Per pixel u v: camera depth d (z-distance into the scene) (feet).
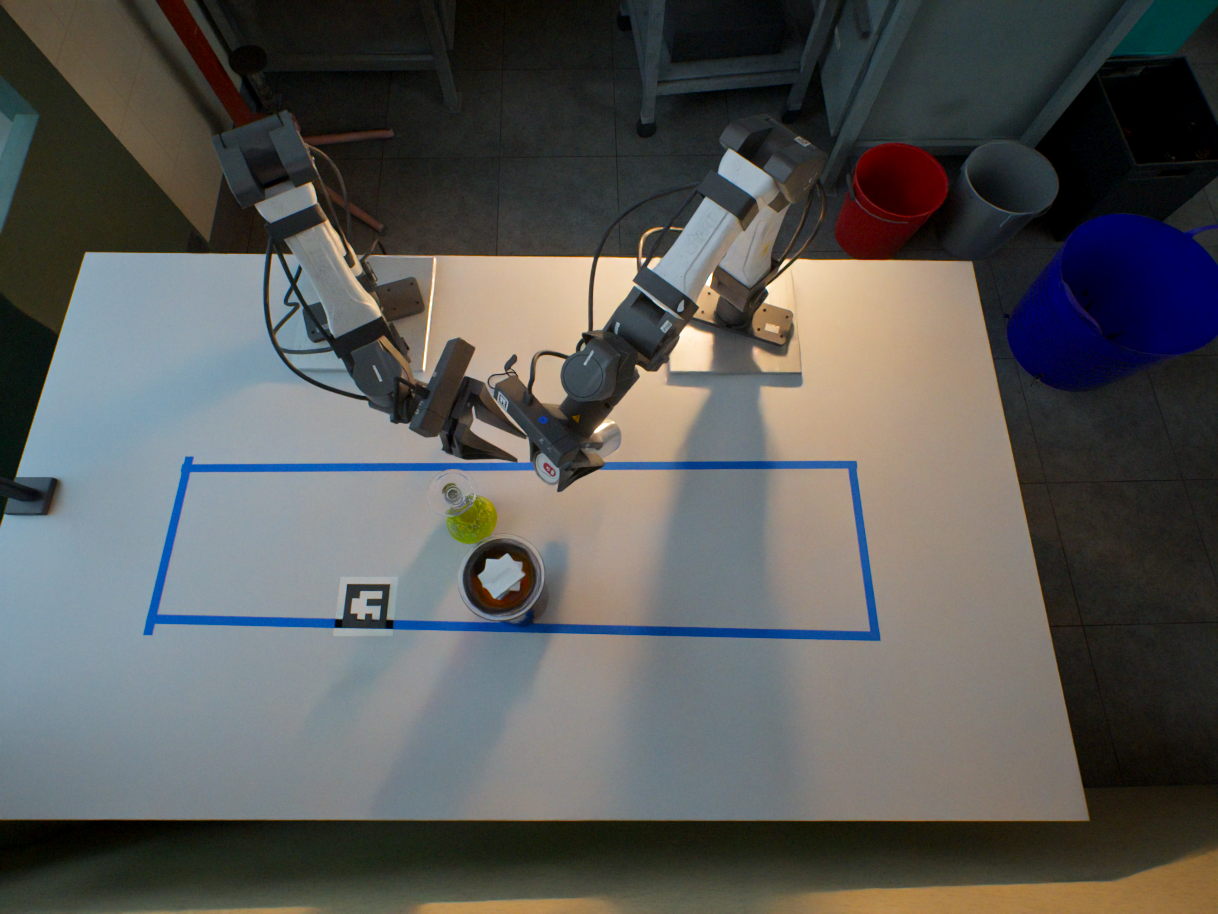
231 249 6.927
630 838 4.007
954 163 7.420
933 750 3.053
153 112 5.763
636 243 7.015
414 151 7.381
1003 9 5.500
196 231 6.063
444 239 7.001
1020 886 2.896
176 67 6.101
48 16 4.652
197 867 3.601
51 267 4.418
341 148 7.382
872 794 2.990
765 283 3.276
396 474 3.458
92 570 3.275
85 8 5.000
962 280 3.893
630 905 2.785
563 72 7.792
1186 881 2.903
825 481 3.475
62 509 3.375
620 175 7.307
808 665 3.170
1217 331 5.584
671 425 3.568
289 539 3.338
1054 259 5.938
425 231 7.031
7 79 4.110
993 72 6.071
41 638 3.166
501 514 3.395
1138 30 6.426
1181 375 6.580
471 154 7.377
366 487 3.433
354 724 3.059
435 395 2.518
